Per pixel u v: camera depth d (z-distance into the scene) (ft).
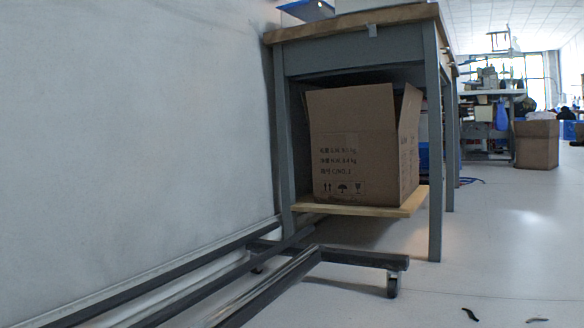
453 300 2.590
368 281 3.123
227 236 3.529
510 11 26.911
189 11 2.984
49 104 1.898
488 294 2.596
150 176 2.670
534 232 3.933
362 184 3.897
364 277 3.218
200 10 3.111
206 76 3.231
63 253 1.985
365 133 3.807
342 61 3.663
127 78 2.445
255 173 3.974
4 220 1.628
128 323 2.374
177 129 2.924
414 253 3.727
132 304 2.348
